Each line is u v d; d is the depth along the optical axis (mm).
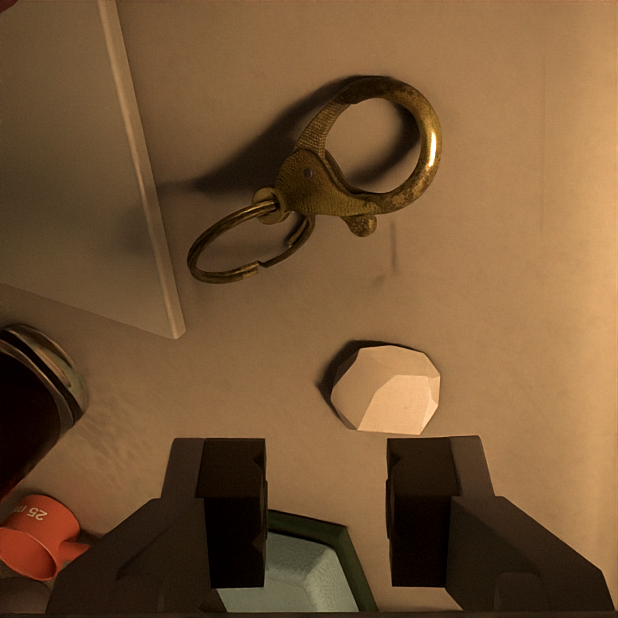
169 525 140
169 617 115
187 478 150
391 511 153
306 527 398
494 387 309
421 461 153
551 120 247
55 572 507
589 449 306
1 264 402
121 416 437
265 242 326
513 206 267
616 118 241
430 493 147
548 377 295
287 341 348
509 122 254
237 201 322
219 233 283
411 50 257
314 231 311
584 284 271
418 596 395
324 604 384
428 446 157
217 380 384
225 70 293
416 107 258
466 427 326
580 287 272
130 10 299
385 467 360
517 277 280
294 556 386
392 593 404
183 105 310
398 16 253
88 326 410
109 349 411
